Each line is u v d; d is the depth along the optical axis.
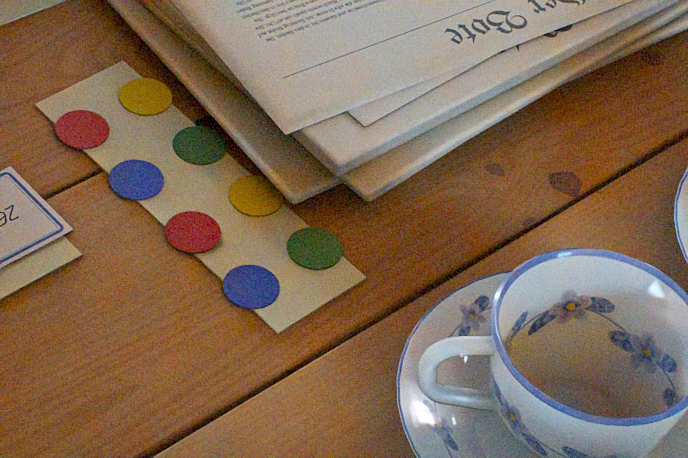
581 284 0.758
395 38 0.874
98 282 0.790
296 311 0.792
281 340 0.782
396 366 0.781
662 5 0.926
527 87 0.880
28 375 0.753
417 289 0.812
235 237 0.816
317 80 0.848
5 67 0.868
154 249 0.806
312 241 0.819
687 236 0.828
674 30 0.933
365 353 0.784
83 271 0.793
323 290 0.802
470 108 0.863
